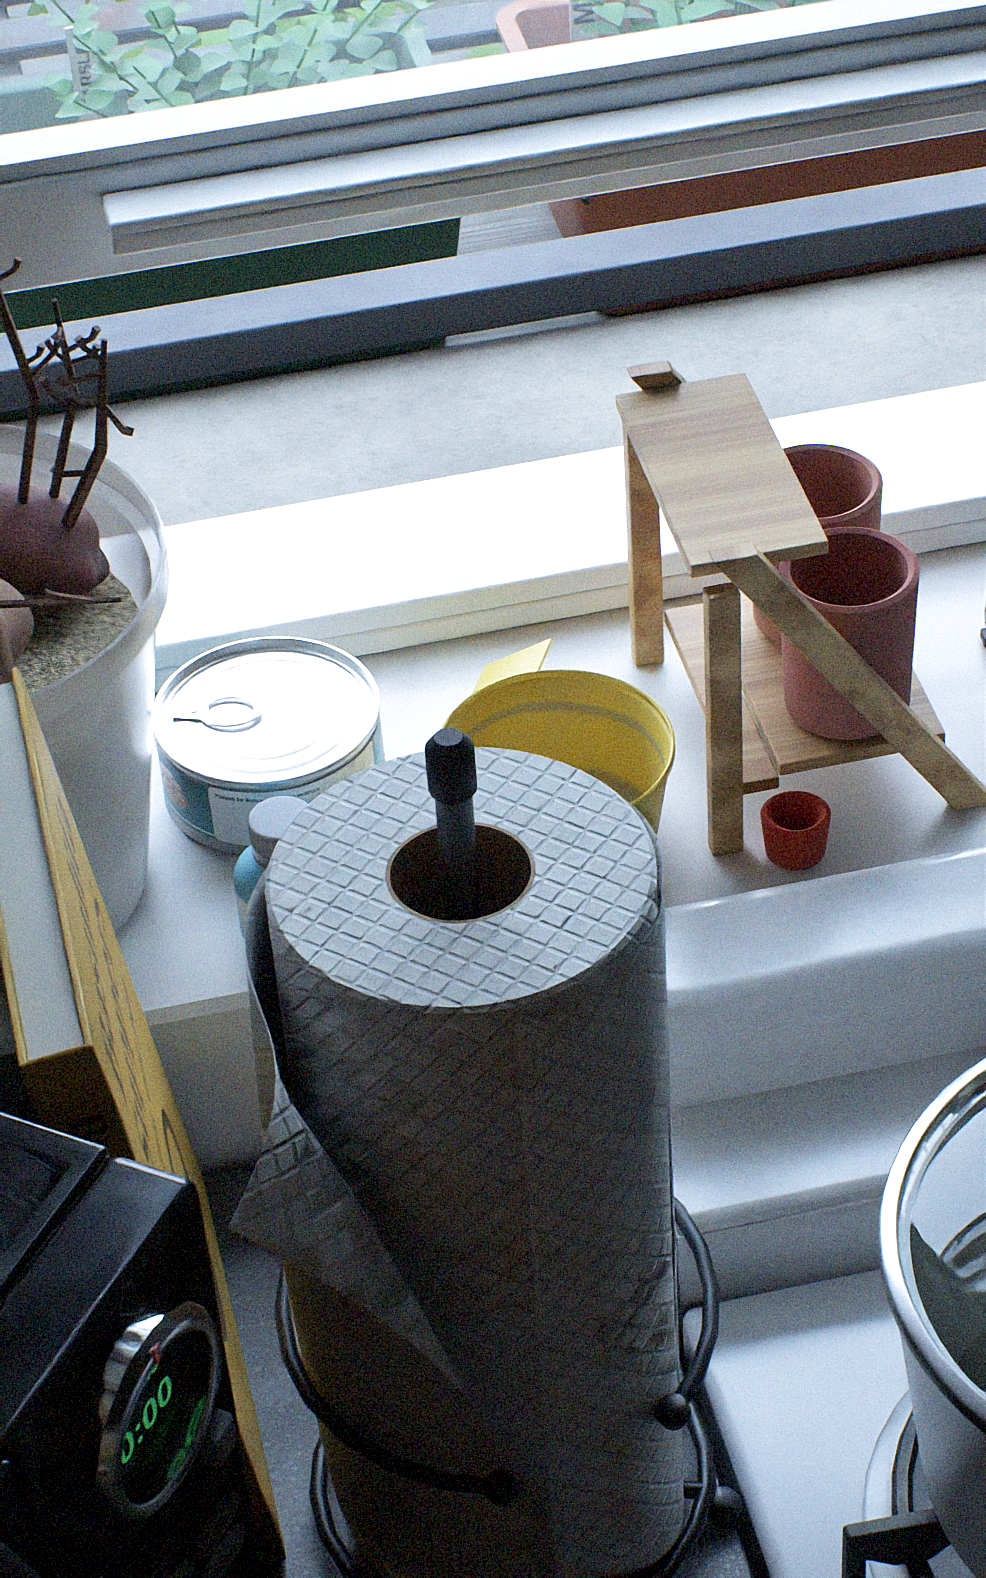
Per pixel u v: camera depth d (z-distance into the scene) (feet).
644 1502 3.724
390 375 5.251
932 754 4.268
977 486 4.758
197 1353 3.228
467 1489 3.564
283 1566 3.896
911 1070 4.162
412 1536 3.708
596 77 4.171
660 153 4.163
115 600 3.810
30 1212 3.175
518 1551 3.655
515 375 5.225
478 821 3.350
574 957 3.206
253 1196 3.132
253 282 5.540
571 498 4.786
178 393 5.685
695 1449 3.986
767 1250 4.071
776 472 4.146
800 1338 4.042
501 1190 3.331
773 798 4.271
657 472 4.159
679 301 5.775
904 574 4.224
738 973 4.063
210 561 4.725
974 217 5.352
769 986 4.057
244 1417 3.847
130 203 4.093
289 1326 3.692
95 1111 3.362
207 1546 3.419
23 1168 3.215
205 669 4.445
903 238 5.348
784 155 4.290
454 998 3.175
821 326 5.275
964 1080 3.683
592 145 4.137
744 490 4.124
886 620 4.157
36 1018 3.359
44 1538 3.088
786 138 4.188
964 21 4.233
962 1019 4.146
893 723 4.219
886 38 4.222
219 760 4.312
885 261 5.811
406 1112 3.268
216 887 4.309
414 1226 3.379
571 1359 3.519
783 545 4.042
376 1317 3.480
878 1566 3.792
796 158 4.297
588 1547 3.736
